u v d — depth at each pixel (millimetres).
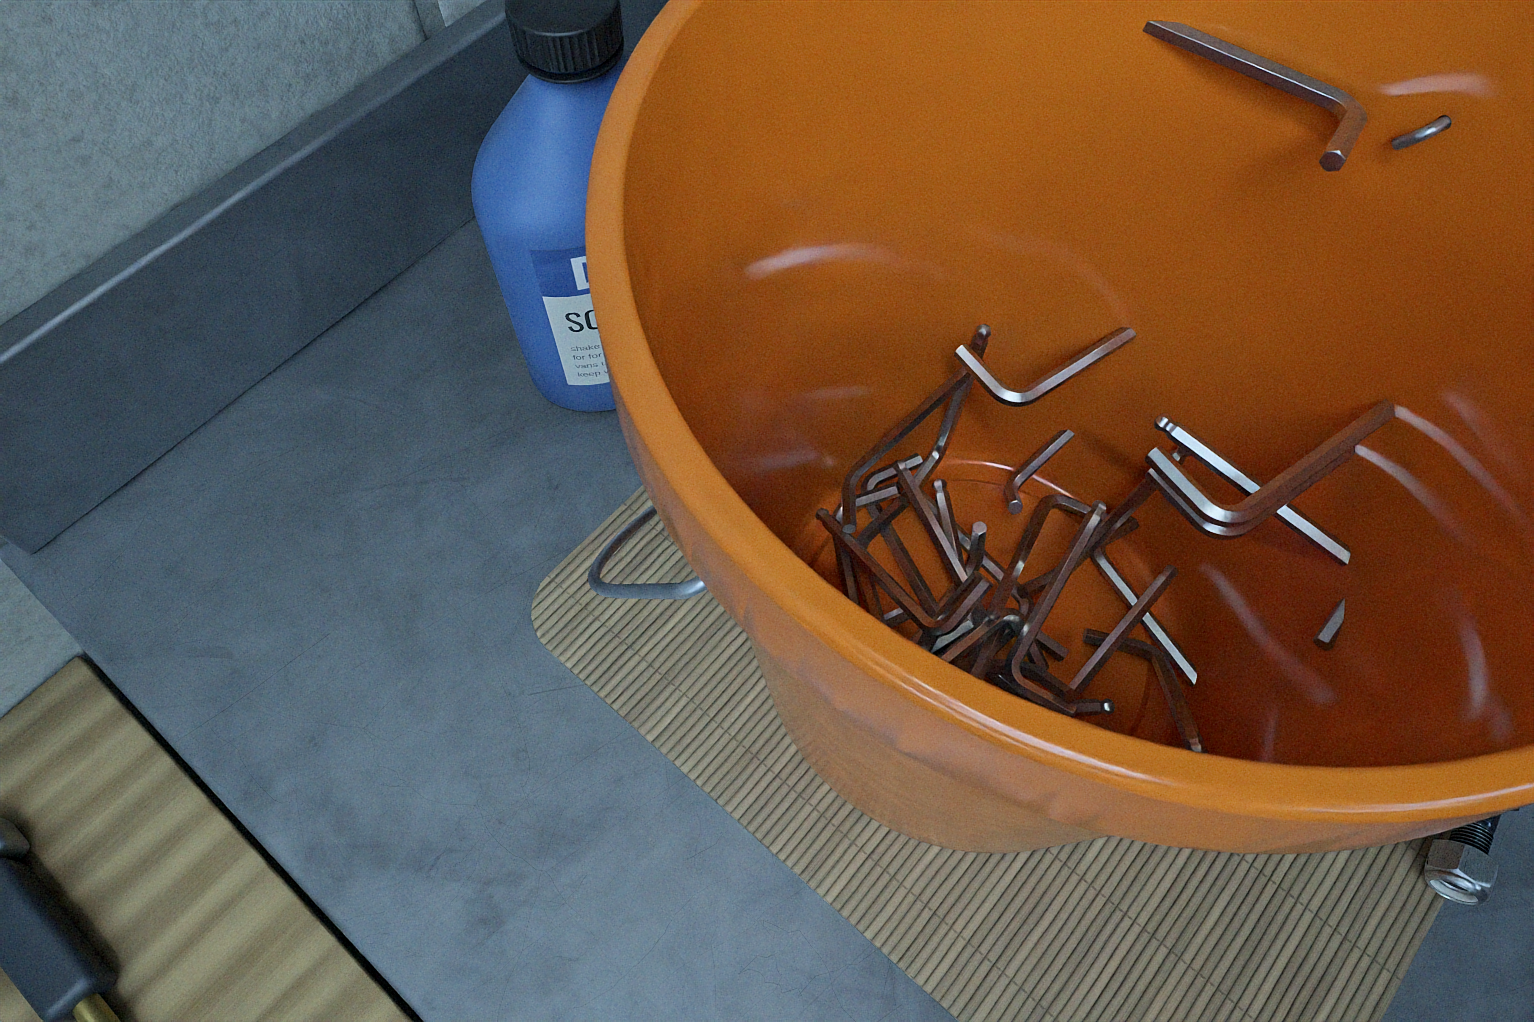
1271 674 375
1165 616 467
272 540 489
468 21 509
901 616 453
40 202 411
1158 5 313
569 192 399
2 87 377
